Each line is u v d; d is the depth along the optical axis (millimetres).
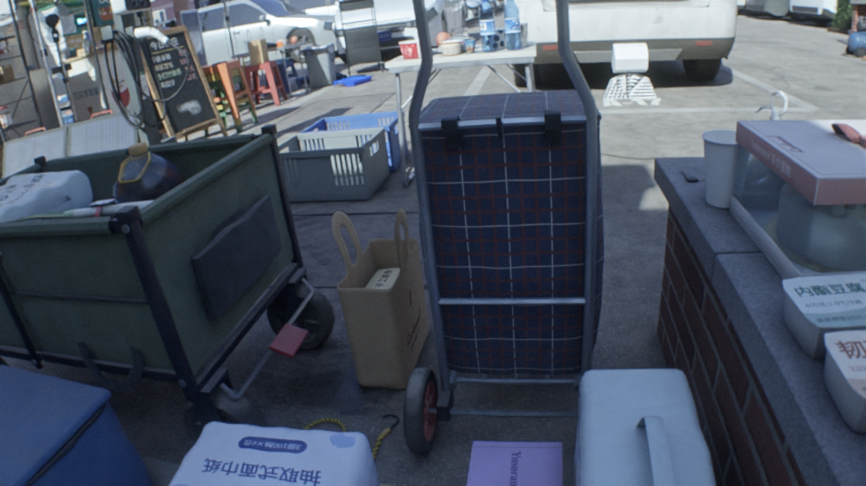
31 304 914
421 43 720
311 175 2340
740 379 648
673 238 1063
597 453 572
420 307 1292
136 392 1231
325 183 2341
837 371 397
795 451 412
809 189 527
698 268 875
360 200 2344
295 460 684
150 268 787
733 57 5536
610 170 2344
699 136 2708
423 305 1312
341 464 675
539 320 922
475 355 984
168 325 823
